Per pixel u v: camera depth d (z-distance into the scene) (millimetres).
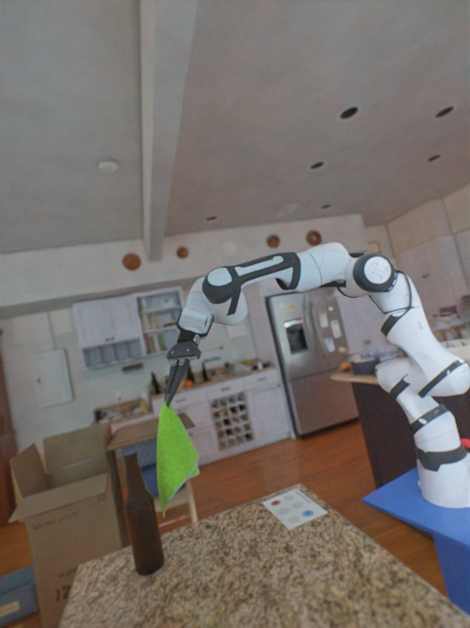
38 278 3540
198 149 2423
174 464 752
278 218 4269
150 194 2316
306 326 4121
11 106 1708
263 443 4070
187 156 2480
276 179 3167
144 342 4364
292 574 583
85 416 4073
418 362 888
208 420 3838
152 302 4461
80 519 1911
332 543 642
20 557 2657
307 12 1546
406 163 3444
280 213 4081
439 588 1544
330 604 505
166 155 1902
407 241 5316
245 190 3258
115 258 3779
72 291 3612
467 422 1763
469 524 788
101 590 651
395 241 5551
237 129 2291
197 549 717
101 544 1922
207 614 536
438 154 3387
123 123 2000
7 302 3433
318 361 4030
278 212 4042
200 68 1727
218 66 1739
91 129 1992
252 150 2588
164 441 769
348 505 2385
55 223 3085
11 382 3915
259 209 3826
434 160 3520
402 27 1745
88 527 1916
